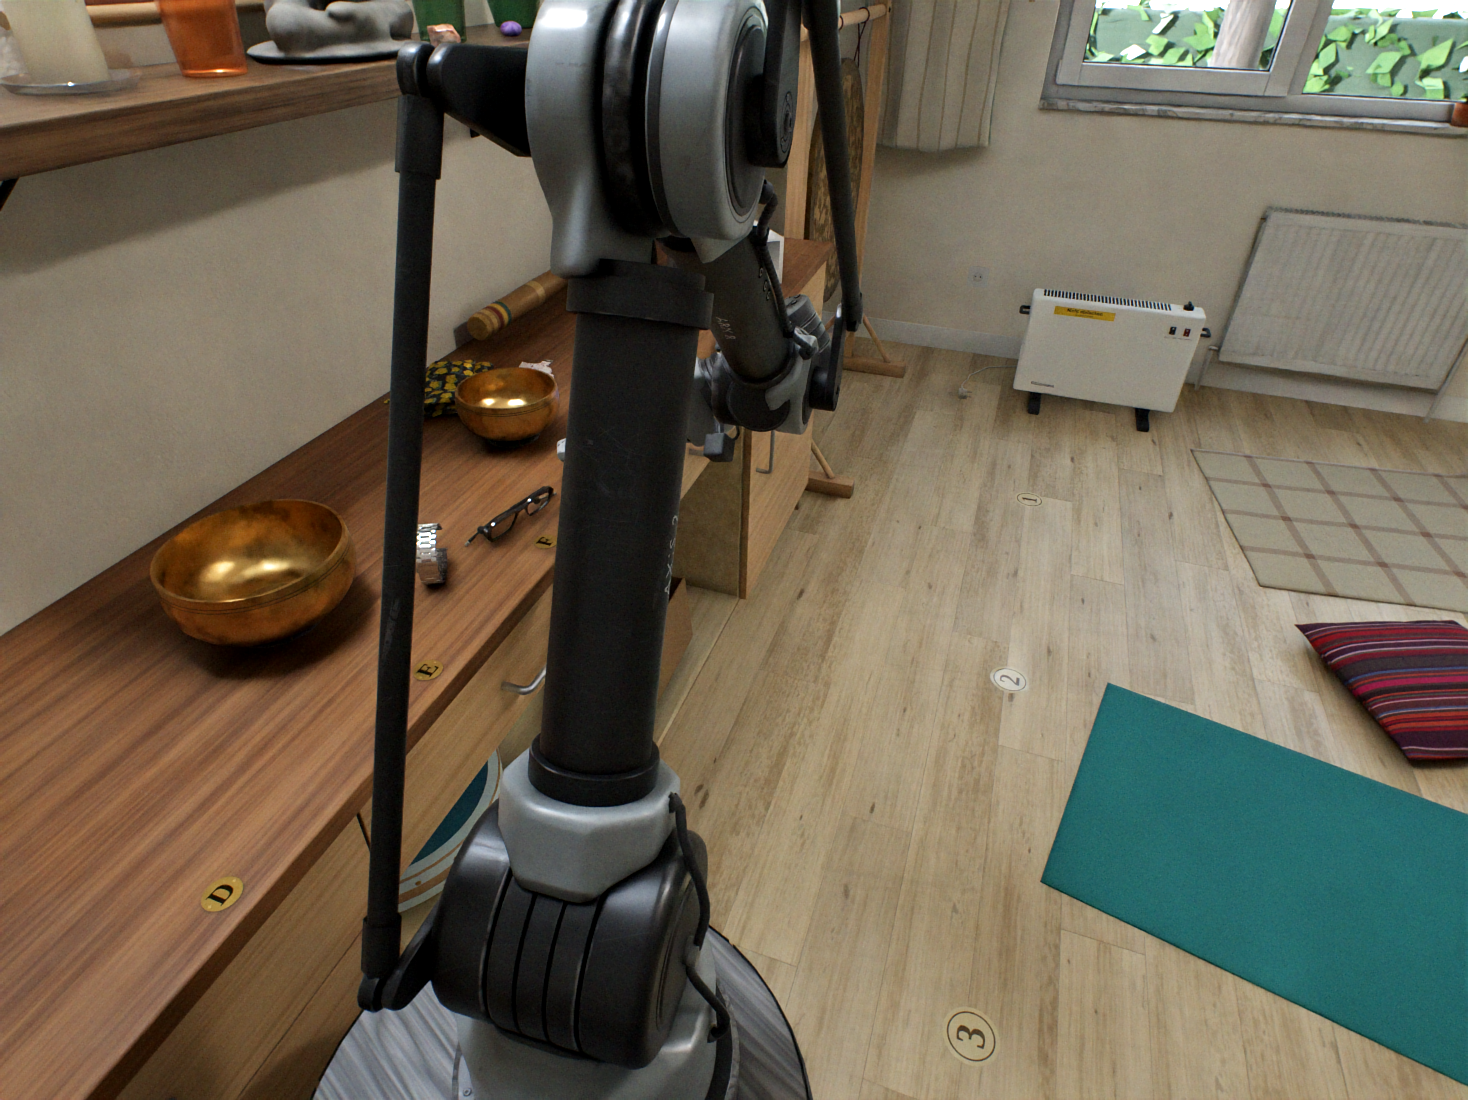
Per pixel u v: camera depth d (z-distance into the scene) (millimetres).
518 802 451
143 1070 606
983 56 2895
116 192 938
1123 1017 1378
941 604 2239
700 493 1952
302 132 1155
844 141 495
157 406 1035
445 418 1338
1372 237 2880
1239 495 2700
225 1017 673
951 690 1980
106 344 961
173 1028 609
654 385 414
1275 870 1597
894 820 1683
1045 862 1610
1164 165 3050
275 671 872
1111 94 3053
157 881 676
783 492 2253
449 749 912
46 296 891
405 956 452
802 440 2351
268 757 780
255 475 1189
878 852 1623
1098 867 1597
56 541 953
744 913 1517
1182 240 3156
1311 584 2323
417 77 351
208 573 937
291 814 730
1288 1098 1284
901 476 2779
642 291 397
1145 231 3181
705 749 1825
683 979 499
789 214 2255
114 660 882
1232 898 1549
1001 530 2528
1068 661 2066
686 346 422
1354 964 1451
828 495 2676
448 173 1456
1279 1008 1393
